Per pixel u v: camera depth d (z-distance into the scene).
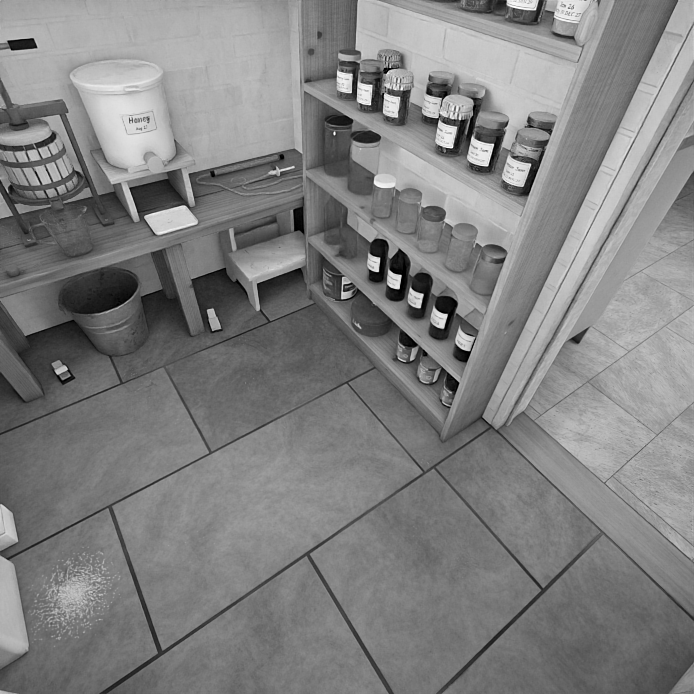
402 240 1.307
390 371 1.667
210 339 1.849
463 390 1.334
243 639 1.136
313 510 1.373
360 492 1.420
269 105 1.804
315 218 1.757
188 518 1.340
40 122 1.290
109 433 1.526
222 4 1.494
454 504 1.406
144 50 1.448
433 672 1.106
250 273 1.816
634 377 1.805
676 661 1.145
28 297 1.726
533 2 0.772
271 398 1.656
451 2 0.917
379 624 1.172
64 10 1.281
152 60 1.478
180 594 1.200
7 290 1.293
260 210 1.624
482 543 1.327
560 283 1.138
